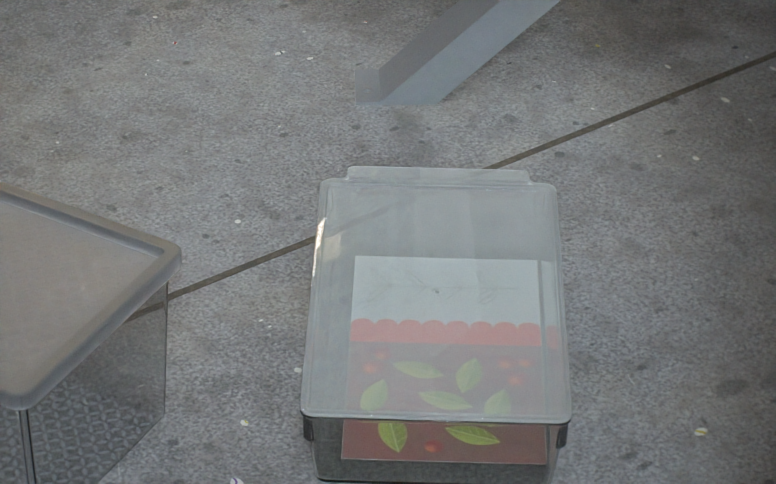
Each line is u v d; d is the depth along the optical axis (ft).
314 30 6.823
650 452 5.095
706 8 6.917
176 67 6.642
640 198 6.001
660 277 5.686
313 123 6.356
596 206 5.971
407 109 6.414
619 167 6.135
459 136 6.285
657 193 6.021
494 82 6.539
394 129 6.322
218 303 5.619
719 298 5.604
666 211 5.945
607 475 5.029
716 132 6.286
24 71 6.637
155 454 5.119
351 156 6.202
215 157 6.208
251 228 5.905
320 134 6.304
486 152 6.210
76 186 6.093
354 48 6.724
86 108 6.447
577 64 6.625
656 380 5.323
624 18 6.866
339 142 6.266
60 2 7.007
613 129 6.306
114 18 6.910
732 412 5.213
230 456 5.109
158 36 6.806
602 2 6.957
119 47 6.752
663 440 5.131
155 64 6.659
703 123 6.328
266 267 5.751
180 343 5.479
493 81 6.544
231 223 5.927
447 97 6.469
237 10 6.941
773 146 6.218
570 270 5.719
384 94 6.444
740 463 5.054
